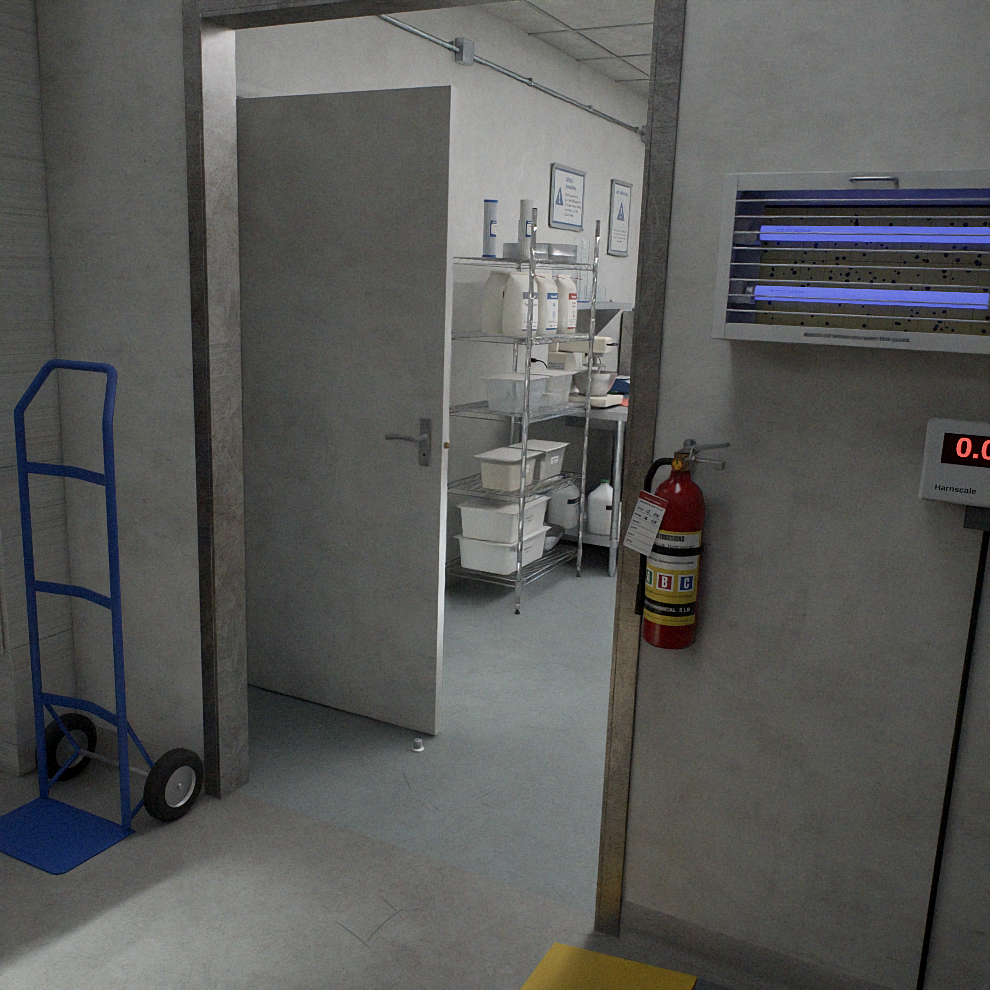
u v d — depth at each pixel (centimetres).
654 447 209.6
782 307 190.9
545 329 462.7
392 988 214.8
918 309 180.0
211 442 266.2
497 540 465.6
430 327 306.1
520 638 430.1
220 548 274.6
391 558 328.4
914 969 203.3
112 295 275.1
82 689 310.9
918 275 179.3
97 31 260.8
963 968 198.7
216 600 276.0
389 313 312.1
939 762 193.8
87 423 288.7
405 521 323.2
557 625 448.4
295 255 325.0
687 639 204.8
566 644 425.0
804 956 214.0
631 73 583.4
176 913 237.2
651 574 203.6
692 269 199.3
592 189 597.3
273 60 340.3
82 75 266.0
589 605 478.3
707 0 189.0
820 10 180.3
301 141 316.1
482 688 375.5
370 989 214.3
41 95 274.2
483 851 267.8
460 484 486.8
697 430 204.6
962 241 170.2
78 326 283.4
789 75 184.6
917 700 193.7
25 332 279.3
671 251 200.6
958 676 189.4
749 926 218.8
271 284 331.6
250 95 330.8
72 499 297.5
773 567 202.3
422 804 290.7
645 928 230.9
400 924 236.2
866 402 188.4
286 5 231.3
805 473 196.0
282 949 225.9
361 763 313.8
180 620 285.2
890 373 185.5
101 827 271.3
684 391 204.4
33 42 269.9
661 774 222.3
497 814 286.8
